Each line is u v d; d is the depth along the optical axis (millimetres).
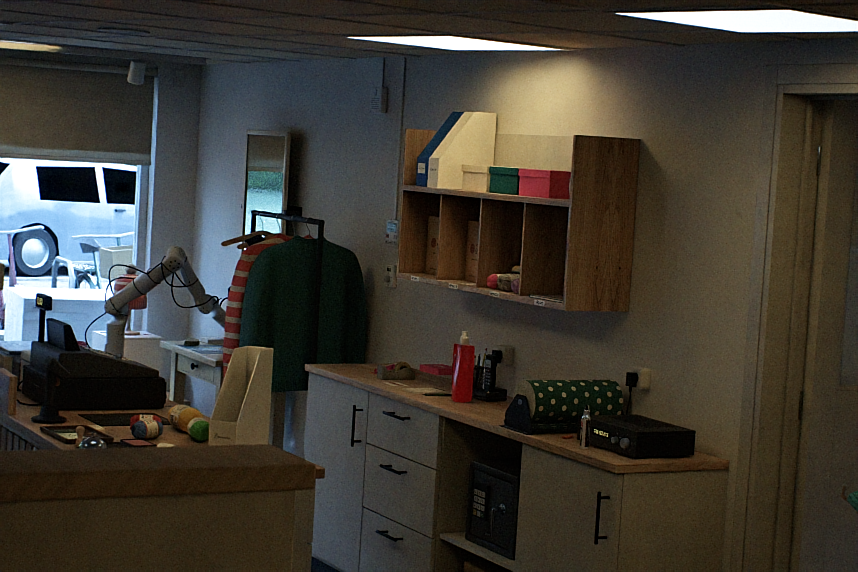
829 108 5685
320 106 8718
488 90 7278
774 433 5734
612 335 6454
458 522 6759
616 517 5653
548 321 6838
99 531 1446
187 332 10253
